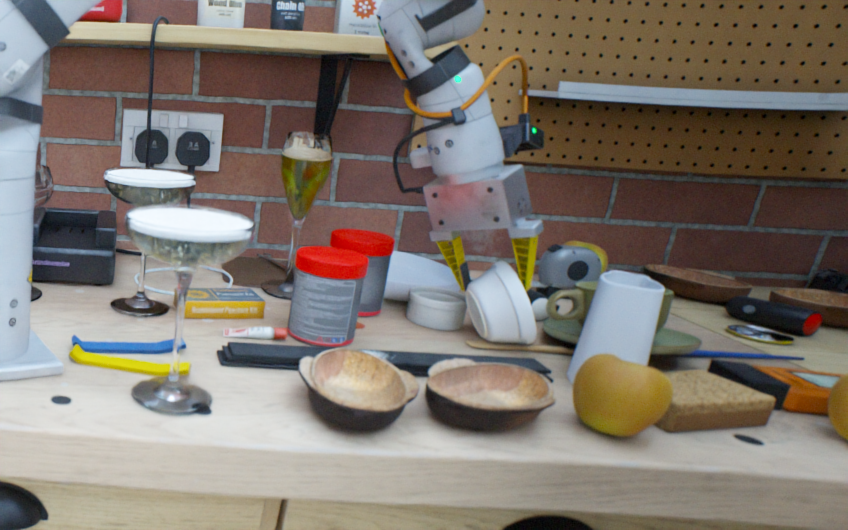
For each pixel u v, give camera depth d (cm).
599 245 100.1
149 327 78.0
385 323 80.0
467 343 73.3
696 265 98.6
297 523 60.6
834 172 90.4
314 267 71.3
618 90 83.6
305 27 98.8
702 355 69.3
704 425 53.6
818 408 56.5
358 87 99.9
